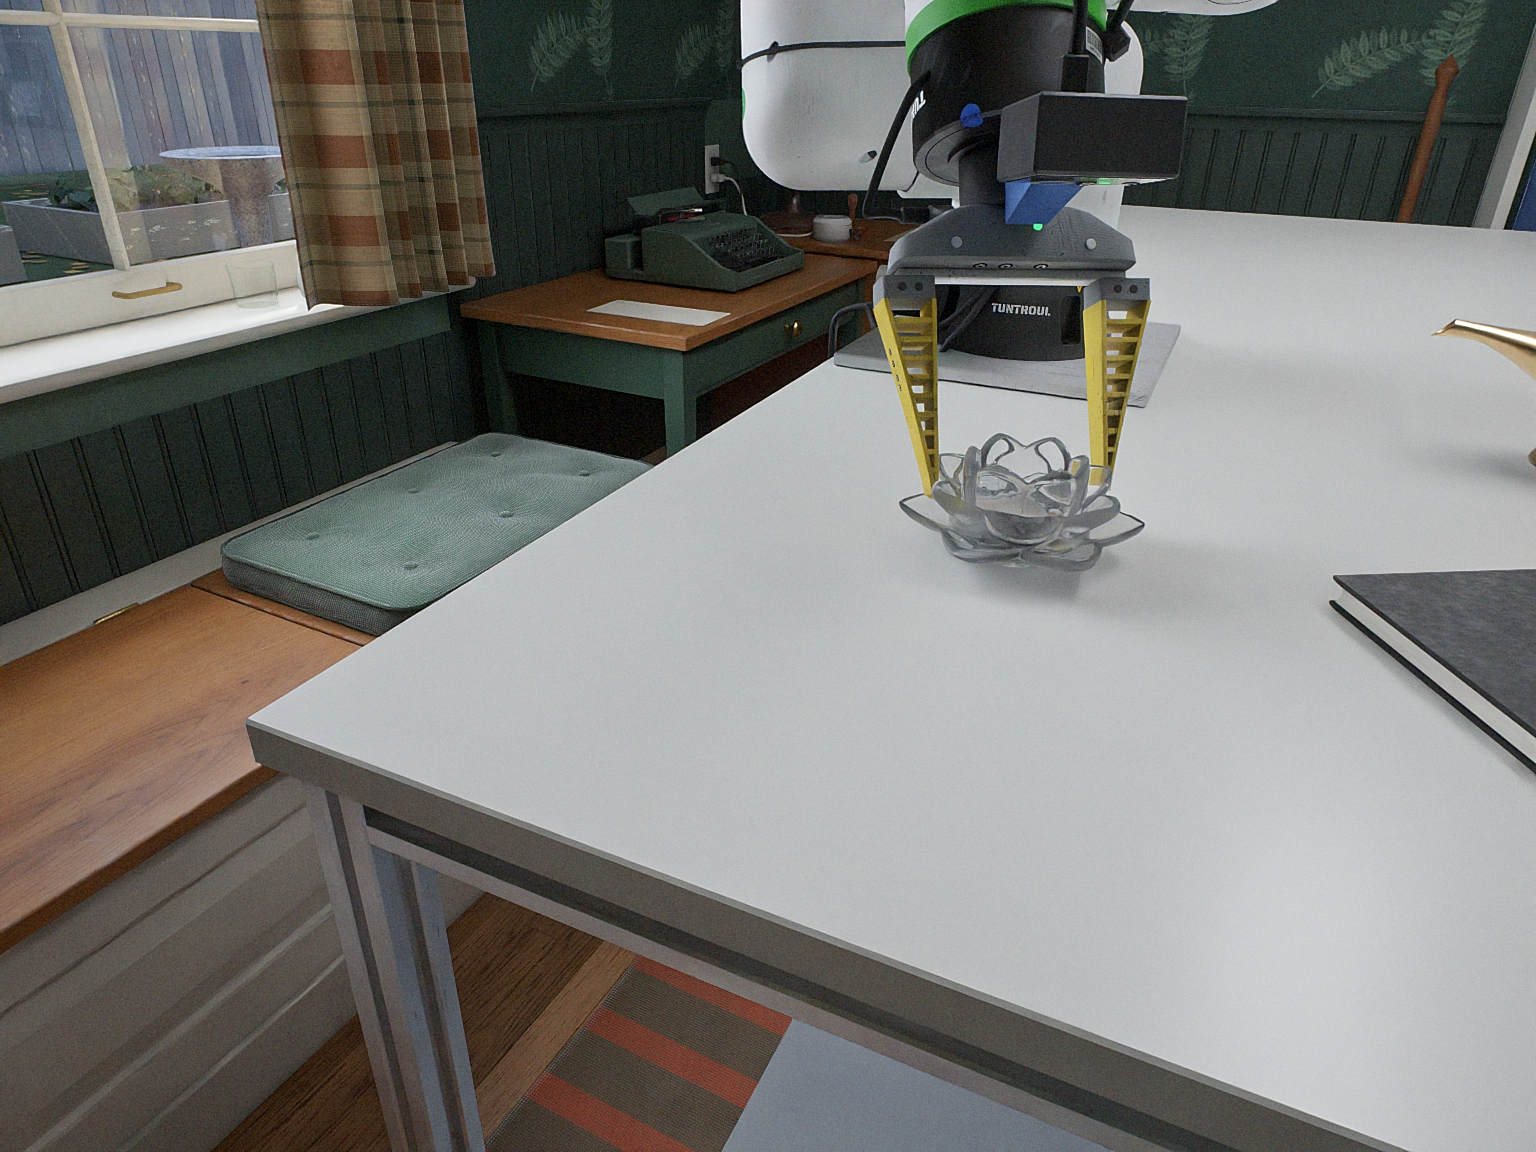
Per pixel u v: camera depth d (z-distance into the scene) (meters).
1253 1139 0.254
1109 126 0.421
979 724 0.387
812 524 0.553
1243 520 0.565
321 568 1.341
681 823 0.335
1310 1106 0.247
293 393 1.624
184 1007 1.077
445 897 1.413
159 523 1.473
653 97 2.297
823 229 2.425
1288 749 0.376
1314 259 1.335
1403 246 1.442
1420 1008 0.273
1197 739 0.381
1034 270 0.532
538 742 0.374
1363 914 0.303
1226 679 0.418
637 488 0.596
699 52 2.417
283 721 0.384
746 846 0.326
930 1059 0.309
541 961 1.384
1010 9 0.487
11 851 0.943
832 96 0.727
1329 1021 0.269
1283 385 0.805
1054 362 0.816
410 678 0.411
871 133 0.742
